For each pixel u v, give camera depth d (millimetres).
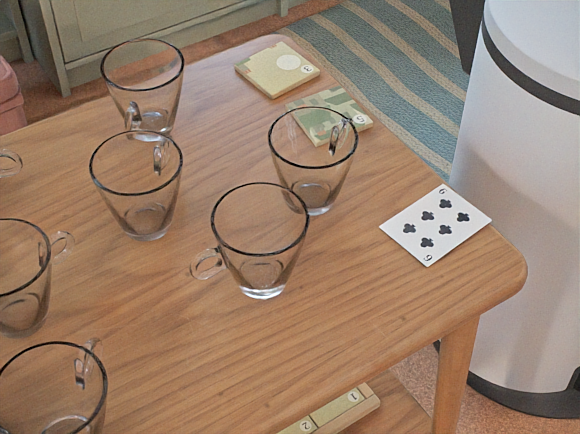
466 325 880
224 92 1003
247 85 1011
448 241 847
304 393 739
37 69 1856
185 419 723
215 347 770
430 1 1996
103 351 769
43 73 1847
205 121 970
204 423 721
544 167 996
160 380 748
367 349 768
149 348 770
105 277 824
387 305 799
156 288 815
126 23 1754
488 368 1300
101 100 995
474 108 1067
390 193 894
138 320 790
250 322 788
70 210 881
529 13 962
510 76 965
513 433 1281
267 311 796
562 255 1078
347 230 861
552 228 1051
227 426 719
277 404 732
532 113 962
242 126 964
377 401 1102
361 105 986
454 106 1755
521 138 995
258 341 774
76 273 827
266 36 1073
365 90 1793
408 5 1985
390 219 867
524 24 952
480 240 851
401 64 1846
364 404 1099
